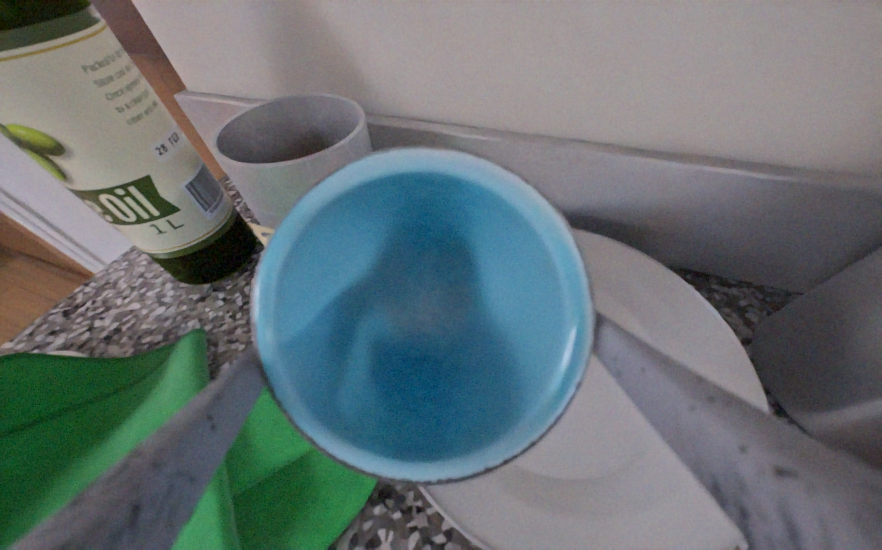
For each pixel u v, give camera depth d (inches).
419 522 5.72
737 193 7.00
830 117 5.82
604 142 7.51
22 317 53.24
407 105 8.53
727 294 8.43
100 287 9.64
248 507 5.86
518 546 4.53
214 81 10.21
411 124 8.66
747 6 5.15
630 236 8.80
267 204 6.18
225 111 10.54
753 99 6.00
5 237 52.09
